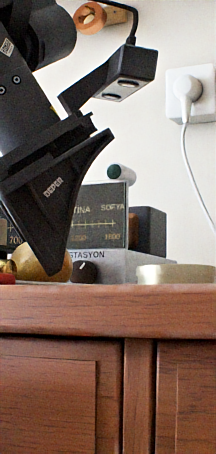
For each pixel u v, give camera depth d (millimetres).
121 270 725
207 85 970
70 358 409
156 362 391
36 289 391
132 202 1047
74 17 1089
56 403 408
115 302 367
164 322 352
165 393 378
